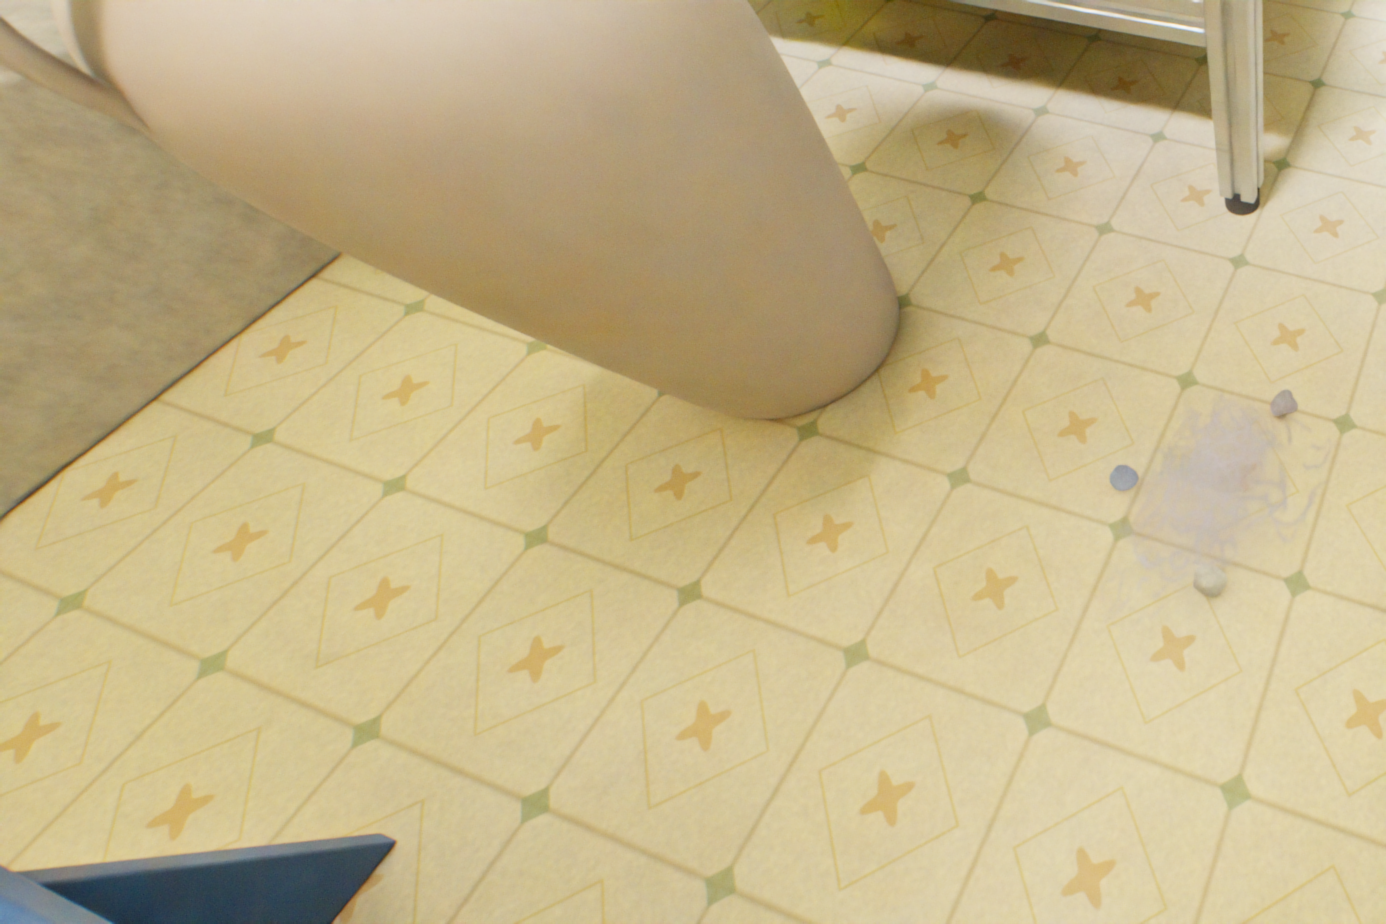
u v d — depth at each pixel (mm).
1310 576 518
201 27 262
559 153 324
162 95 271
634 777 451
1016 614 504
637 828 437
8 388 525
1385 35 851
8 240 510
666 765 455
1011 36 848
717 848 432
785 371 515
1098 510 544
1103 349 619
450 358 613
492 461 563
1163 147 750
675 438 574
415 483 554
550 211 337
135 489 550
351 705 472
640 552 526
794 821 439
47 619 500
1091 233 688
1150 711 472
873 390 597
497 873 426
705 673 483
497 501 546
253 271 622
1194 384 601
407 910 416
